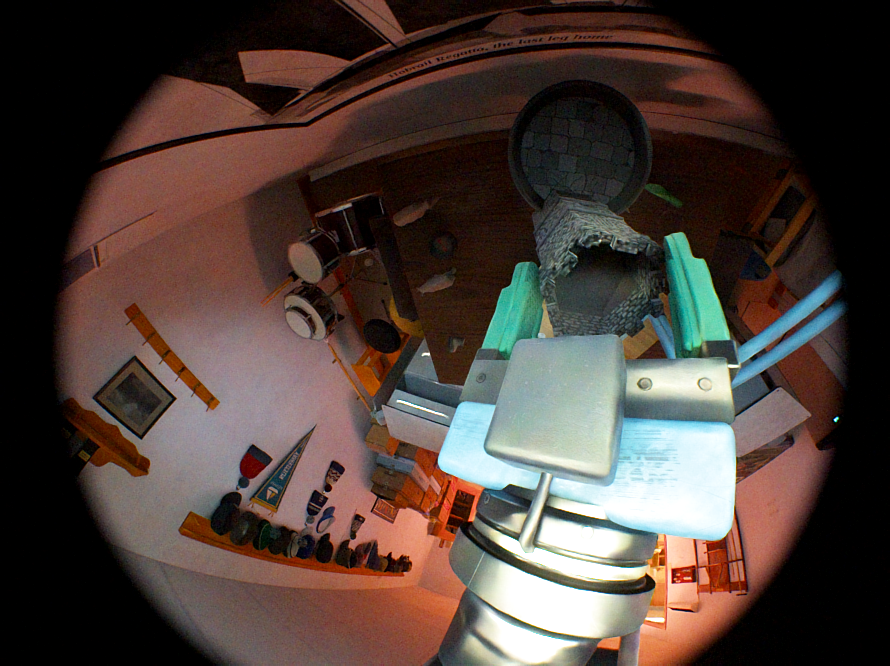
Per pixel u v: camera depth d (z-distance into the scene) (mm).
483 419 88
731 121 415
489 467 76
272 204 1242
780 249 414
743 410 608
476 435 86
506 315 129
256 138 377
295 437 1584
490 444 58
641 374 63
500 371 98
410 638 1281
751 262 505
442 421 1326
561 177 203
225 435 1081
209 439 985
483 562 51
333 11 107
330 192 1461
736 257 457
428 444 1535
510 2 128
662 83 309
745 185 656
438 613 2249
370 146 1038
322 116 386
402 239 643
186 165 299
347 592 1868
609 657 65
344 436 2101
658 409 55
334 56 188
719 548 1402
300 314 1254
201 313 947
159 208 414
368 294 2014
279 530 1203
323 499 1773
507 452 55
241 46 102
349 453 2164
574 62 293
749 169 599
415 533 3647
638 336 586
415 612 2028
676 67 216
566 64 307
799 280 474
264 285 1302
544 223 194
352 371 2188
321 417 1838
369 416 2460
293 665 499
